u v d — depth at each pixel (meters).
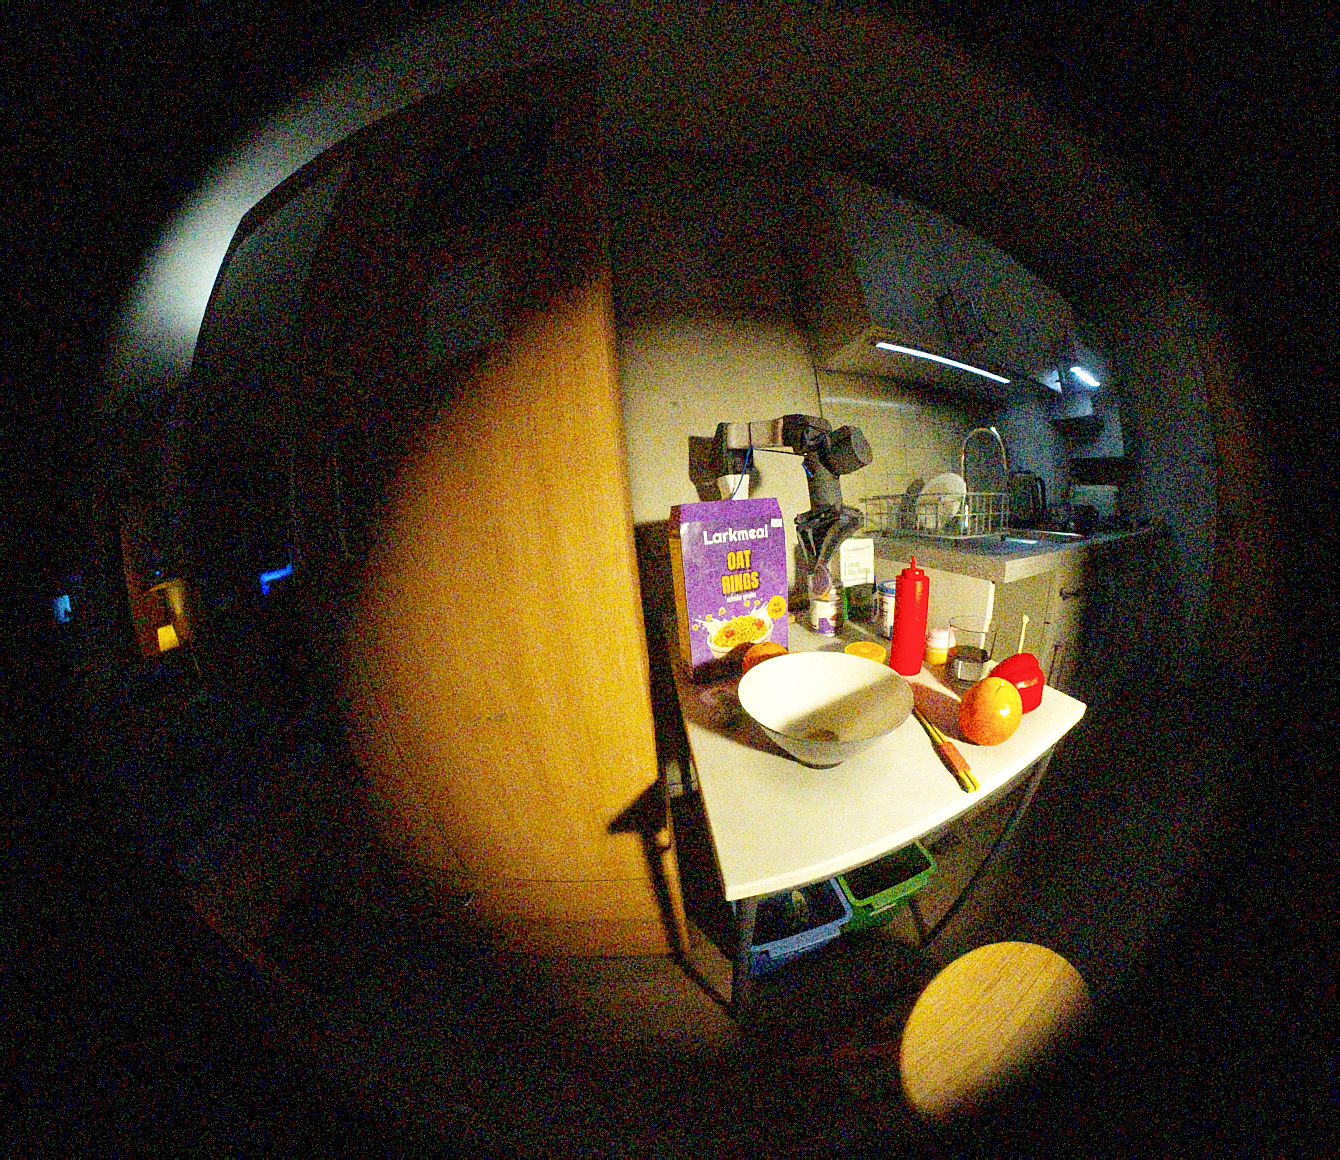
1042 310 0.618
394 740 0.354
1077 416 0.835
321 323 0.243
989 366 0.676
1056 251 0.555
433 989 0.326
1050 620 0.494
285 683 0.318
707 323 0.861
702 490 0.948
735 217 0.787
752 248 0.818
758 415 0.924
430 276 0.260
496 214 0.251
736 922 0.243
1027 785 0.288
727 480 0.749
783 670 0.405
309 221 0.176
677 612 0.565
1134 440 0.716
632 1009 0.380
